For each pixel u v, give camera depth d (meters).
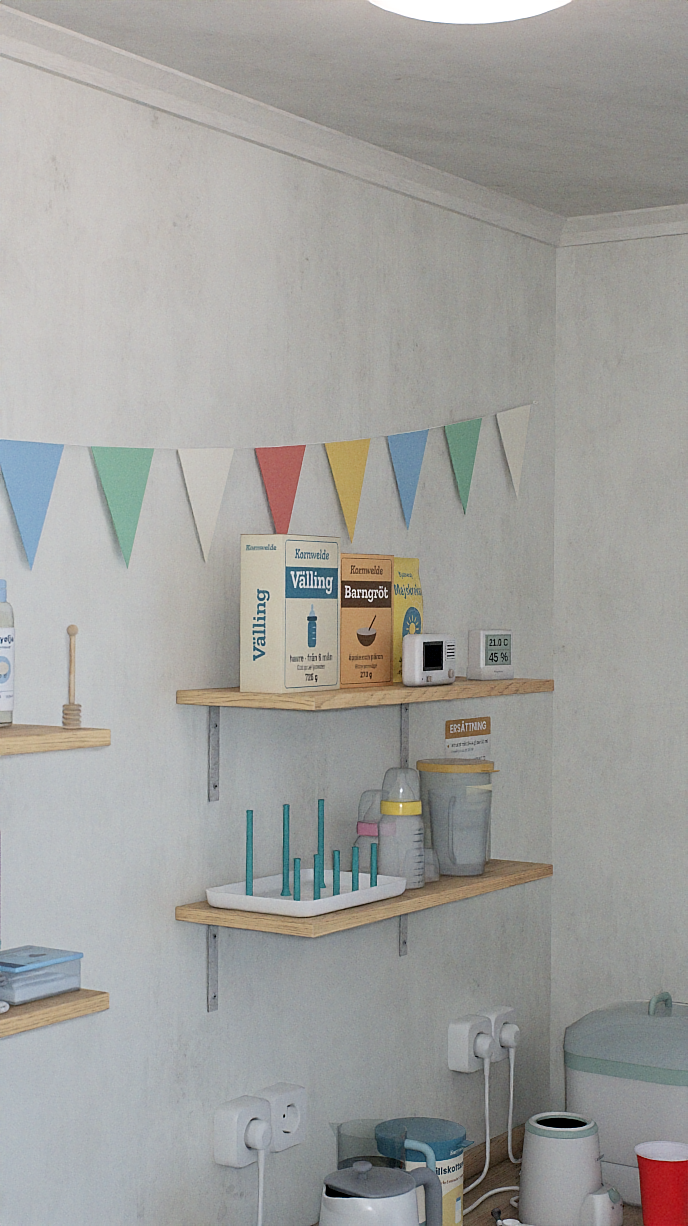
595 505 3.277
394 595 2.678
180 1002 2.458
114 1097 2.351
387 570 2.605
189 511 2.462
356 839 2.803
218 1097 2.529
